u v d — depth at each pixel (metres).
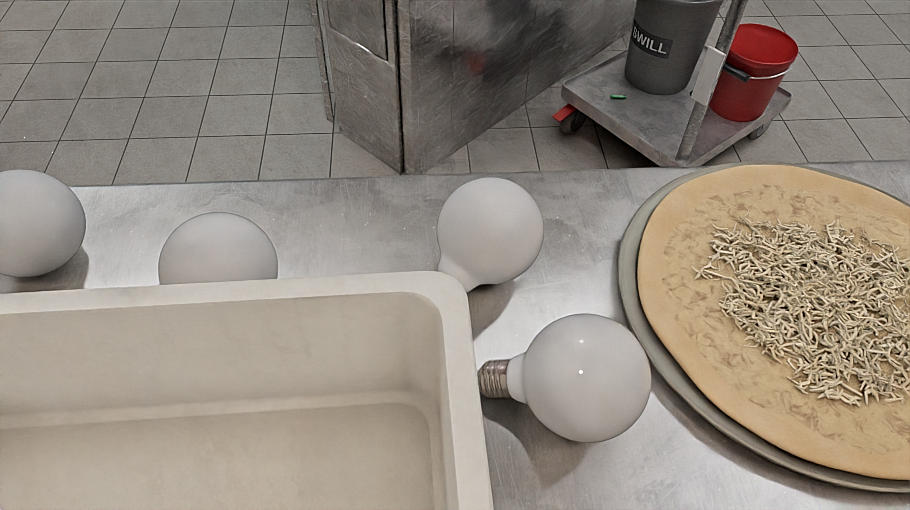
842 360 0.472
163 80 2.202
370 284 0.373
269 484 0.411
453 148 1.984
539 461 0.434
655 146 1.807
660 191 0.581
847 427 0.443
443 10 1.612
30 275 0.495
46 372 0.399
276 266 0.479
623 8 2.306
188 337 0.384
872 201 0.576
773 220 0.562
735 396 0.455
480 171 1.952
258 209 0.573
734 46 1.877
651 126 1.861
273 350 0.402
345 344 0.403
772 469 0.433
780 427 0.439
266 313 0.373
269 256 0.469
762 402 0.453
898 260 0.533
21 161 1.942
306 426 0.436
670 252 0.538
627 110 1.905
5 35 2.351
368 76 1.769
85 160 1.950
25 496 0.403
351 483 0.412
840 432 0.440
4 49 2.297
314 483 0.412
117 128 2.043
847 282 0.516
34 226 0.472
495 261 0.474
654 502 0.418
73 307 0.359
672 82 1.916
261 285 0.371
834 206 0.575
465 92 1.871
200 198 0.580
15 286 0.516
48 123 2.052
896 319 0.491
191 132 2.038
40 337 0.372
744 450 0.441
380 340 0.403
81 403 0.429
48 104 2.111
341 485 0.411
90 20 2.423
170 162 1.951
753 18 2.518
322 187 0.591
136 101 2.129
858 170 0.619
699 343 0.483
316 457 0.422
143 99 2.136
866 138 2.081
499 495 0.419
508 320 0.504
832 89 2.241
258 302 0.365
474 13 1.707
